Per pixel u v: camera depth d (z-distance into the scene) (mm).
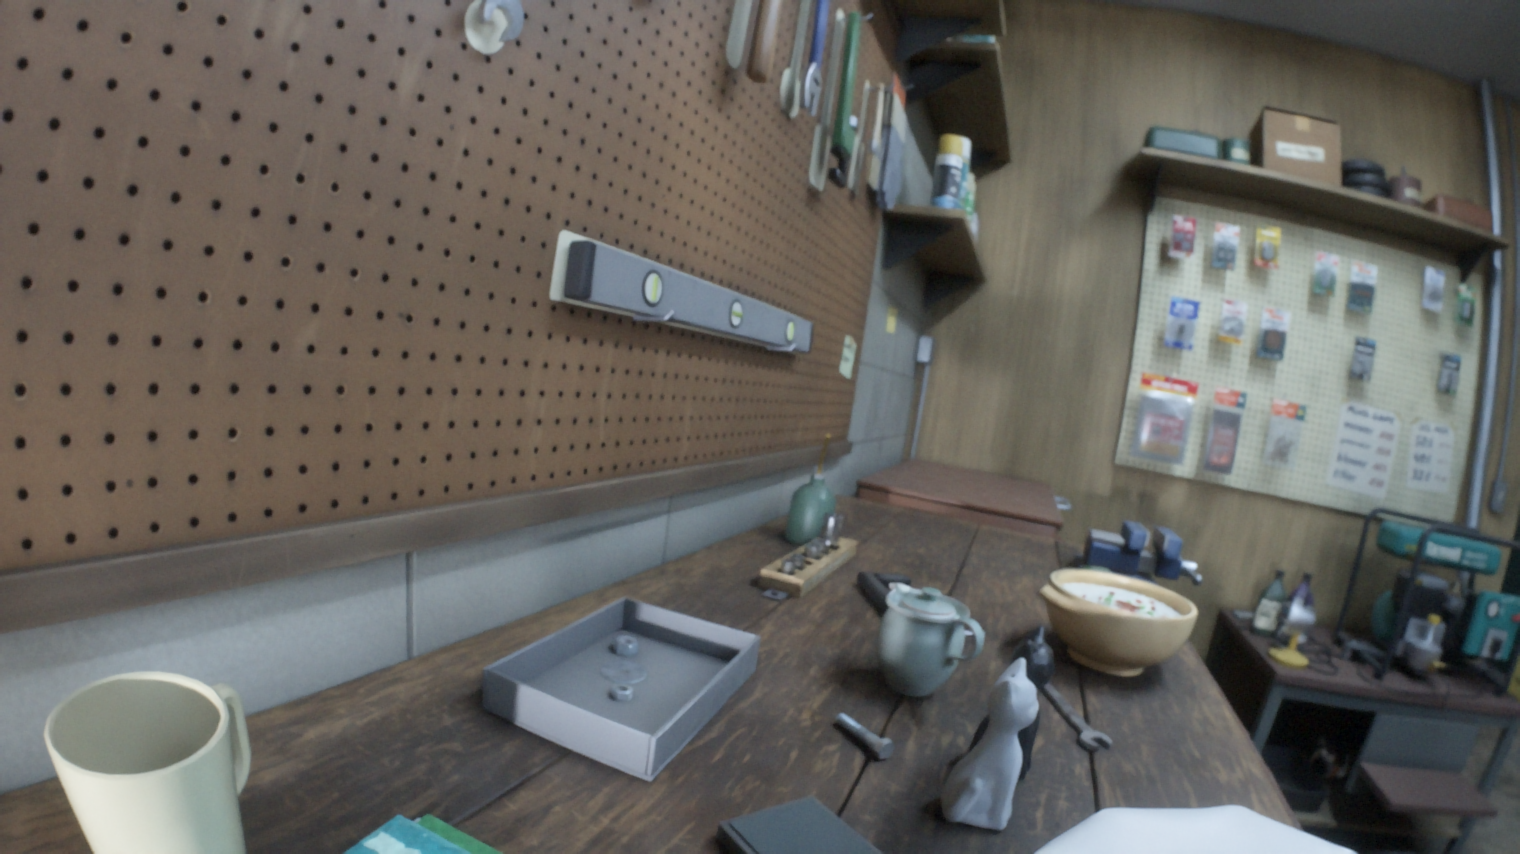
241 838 198
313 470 358
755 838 320
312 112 301
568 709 396
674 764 405
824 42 975
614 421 666
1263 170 1585
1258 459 1845
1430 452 1564
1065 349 2117
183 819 161
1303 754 1672
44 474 198
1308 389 1759
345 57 308
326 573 391
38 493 195
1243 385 1856
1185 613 642
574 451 614
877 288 1606
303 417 346
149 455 254
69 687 218
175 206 242
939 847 346
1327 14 1468
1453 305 1491
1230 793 398
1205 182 1798
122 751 186
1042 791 412
